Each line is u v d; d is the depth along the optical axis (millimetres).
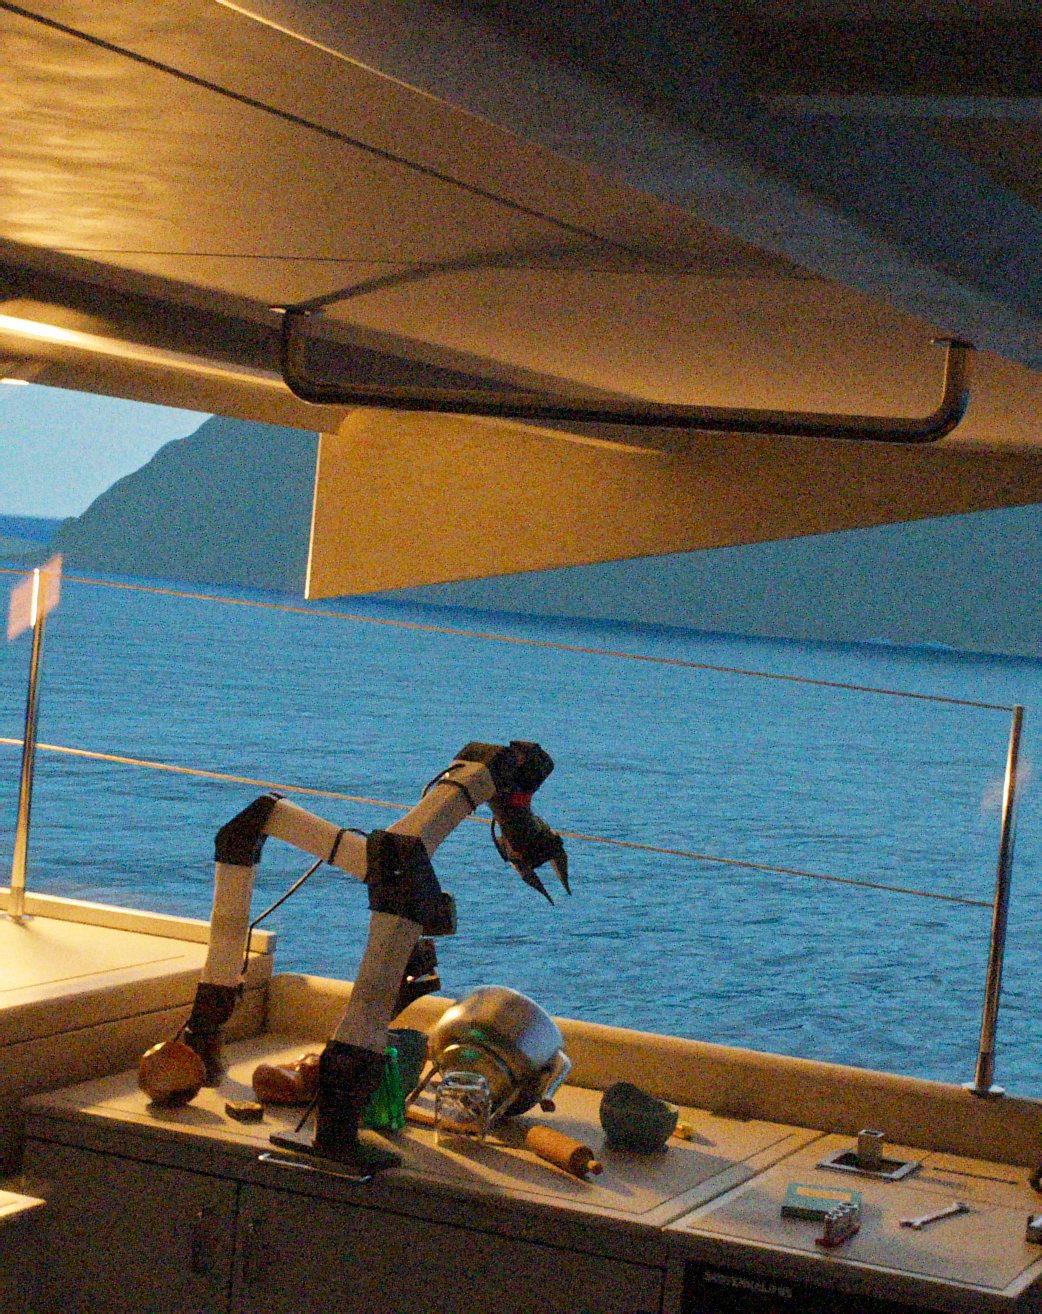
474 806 3787
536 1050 3901
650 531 4275
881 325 2277
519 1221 3512
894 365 2667
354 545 4501
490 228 1848
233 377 3895
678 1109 3876
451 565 4425
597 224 1774
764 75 1097
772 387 3120
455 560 4422
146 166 1688
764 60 1092
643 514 4280
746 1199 3604
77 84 1394
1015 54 1046
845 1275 3311
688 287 2114
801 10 1055
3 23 1239
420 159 1551
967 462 4056
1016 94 1061
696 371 2980
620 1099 3929
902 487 4099
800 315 2254
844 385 2989
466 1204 3544
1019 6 1014
